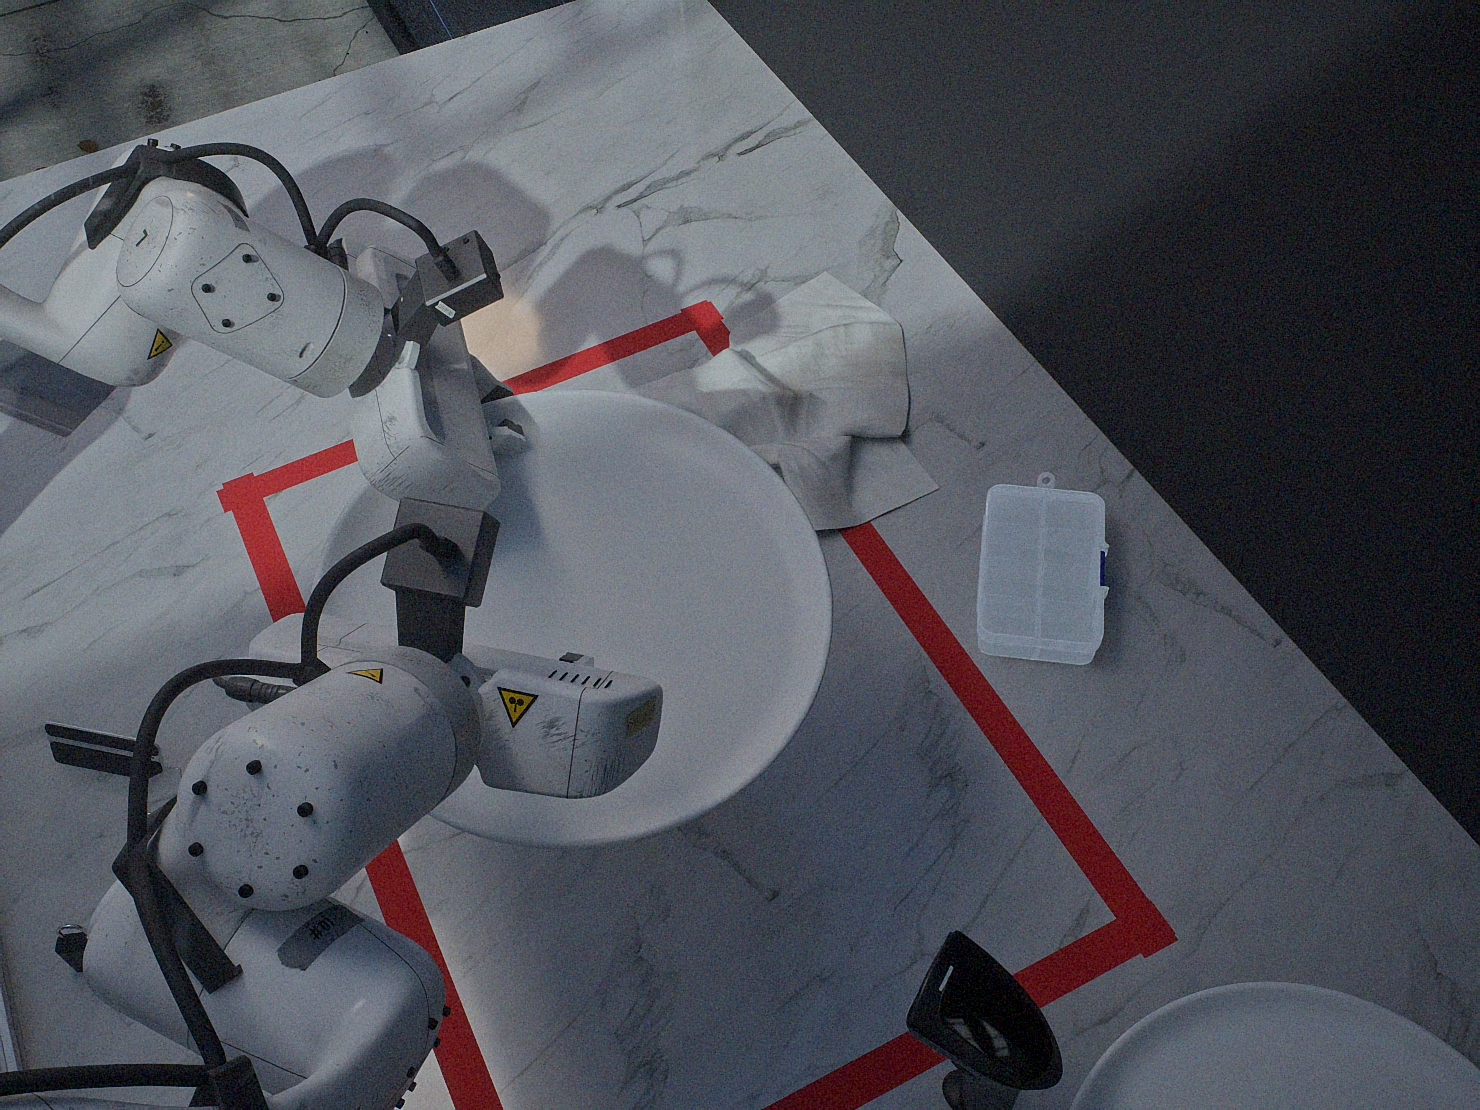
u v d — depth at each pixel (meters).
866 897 1.050
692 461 0.977
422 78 1.678
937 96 1.342
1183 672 1.155
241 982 0.549
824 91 1.556
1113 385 1.262
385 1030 0.536
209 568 1.255
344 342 0.843
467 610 0.908
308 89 1.674
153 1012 0.557
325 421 1.355
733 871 1.066
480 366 0.971
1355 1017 0.967
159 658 1.200
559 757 0.670
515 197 1.542
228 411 1.368
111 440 1.351
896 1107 0.960
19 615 1.232
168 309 0.784
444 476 0.858
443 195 1.548
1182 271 1.109
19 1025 1.013
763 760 0.856
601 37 1.714
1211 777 1.098
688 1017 1.002
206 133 1.630
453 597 0.656
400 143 1.606
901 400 1.335
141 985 0.554
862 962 1.021
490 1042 0.996
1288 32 0.912
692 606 0.922
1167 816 1.080
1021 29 1.177
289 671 0.622
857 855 1.070
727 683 0.896
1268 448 1.098
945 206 1.412
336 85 1.676
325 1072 0.507
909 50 1.356
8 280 1.492
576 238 1.498
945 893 1.050
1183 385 1.167
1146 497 1.264
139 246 0.787
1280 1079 0.951
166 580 1.249
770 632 0.916
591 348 1.400
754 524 0.956
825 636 0.900
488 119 1.626
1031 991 1.003
